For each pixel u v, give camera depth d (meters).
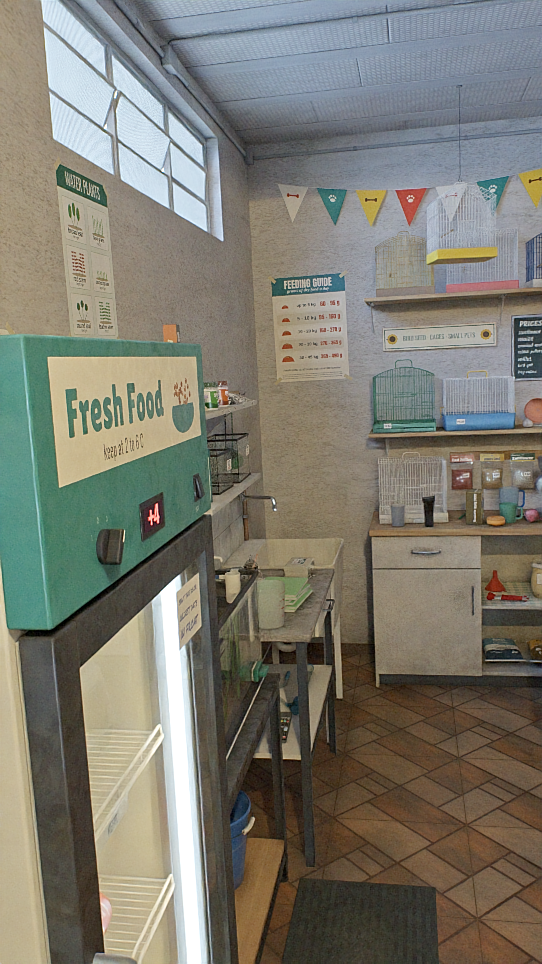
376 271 4.138
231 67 3.220
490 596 4.162
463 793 3.173
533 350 4.281
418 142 4.211
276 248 4.445
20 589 0.703
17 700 0.731
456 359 4.370
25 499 0.689
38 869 0.758
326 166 4.330
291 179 4.373
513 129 4.139
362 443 4.532
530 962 2.280
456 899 2.558
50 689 0.716
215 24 2.807
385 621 4.157
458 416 4.138
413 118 4.031
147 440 0.968
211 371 3.520
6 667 0.719
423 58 3.232
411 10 2.748
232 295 3.969
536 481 4.111
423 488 4.151
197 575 1.208
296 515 4.666
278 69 3.275
